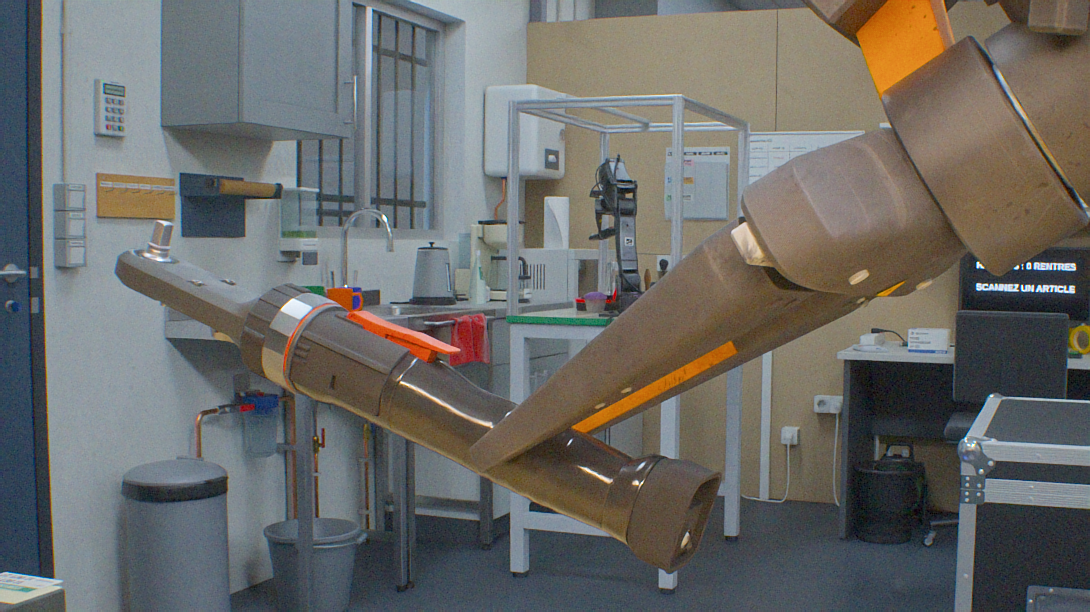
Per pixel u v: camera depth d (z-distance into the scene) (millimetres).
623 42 5506
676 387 400
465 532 4494
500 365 4490
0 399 2904
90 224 3163
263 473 3922
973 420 4529
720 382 5468
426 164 5211
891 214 303
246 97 3307
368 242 4471
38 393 3014
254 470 3877
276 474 3989
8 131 2891
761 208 297
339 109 3739
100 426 3226
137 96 3305
